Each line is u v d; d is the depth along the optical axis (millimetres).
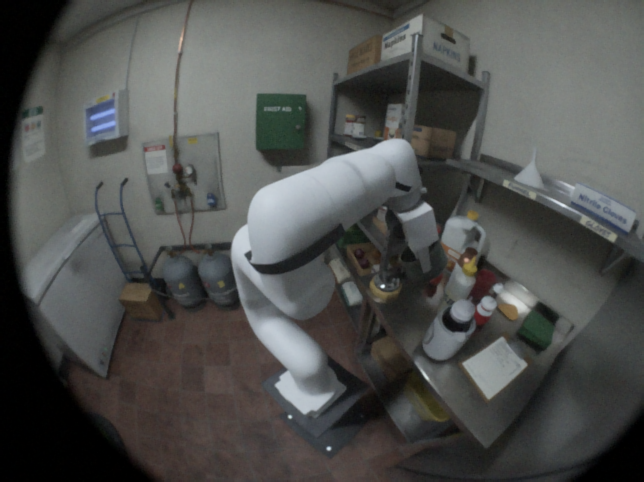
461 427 233
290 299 174
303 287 179
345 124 1348
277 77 1138
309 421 274
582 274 399
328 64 1242
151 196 959
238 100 1084
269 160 1337
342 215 191
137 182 877
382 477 307
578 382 124
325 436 550
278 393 331
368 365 910
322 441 516
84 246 423
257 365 915
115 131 590
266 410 635
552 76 445
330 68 1261
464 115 885
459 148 945
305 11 998
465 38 641
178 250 1201
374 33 1262
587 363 148
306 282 180
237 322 1188
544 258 560
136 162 833
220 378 723
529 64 516
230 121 1113
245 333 1122
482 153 823
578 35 274
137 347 550
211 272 1100
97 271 514
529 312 543
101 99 429
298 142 1249
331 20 1100
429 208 335
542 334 418
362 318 836
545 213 565
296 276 165
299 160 1435
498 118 717
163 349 687
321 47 1168
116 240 841
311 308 187
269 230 145
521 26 476
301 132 1233
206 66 883
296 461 361
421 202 361
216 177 1182
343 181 201
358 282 755
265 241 147
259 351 1020
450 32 608
